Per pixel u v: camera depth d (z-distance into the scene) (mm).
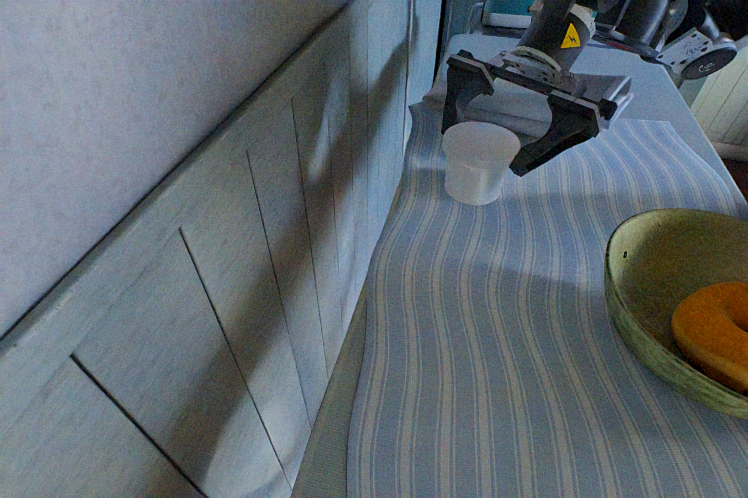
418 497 242
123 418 248
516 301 346
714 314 264
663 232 336
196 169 265
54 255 191
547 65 376
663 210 330
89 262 202
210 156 277
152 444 282
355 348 313
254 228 373
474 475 252
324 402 285
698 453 263
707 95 1993
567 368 304
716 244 333
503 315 336
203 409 341
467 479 250
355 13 524
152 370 267
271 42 353
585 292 355
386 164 984
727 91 1960
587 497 244
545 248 391
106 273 208
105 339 223
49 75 173
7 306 173
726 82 1936
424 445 263
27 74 164
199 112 276
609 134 543
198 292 303
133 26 210
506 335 323
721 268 334
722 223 327
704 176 480
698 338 259
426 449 262
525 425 274
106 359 226
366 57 637
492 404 283
